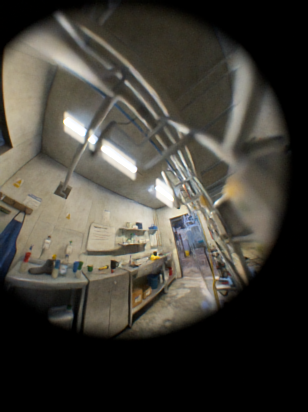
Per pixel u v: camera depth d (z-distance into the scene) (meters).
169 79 0.594
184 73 0.512
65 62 0.080
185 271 1.399
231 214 0.402
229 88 0.445
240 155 0.098
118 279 0.669
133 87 0.440
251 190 0.054
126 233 1.714
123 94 0.405
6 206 0.530
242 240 0.188
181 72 0.513
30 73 0.302
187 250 3.043
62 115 0.898
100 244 1.180
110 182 1.966
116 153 1.302
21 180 0.827
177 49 0.354
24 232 0.560
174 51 0.375
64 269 0.498
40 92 0.541
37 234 0.666
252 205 0.050
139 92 0.459
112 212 1.841
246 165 0.070
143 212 2.666
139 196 2.458
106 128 0.384
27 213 0.699
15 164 0.738
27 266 0.333
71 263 0.715
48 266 0.429
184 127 0.300
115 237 1.457
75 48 0.082
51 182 1.224
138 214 2.431
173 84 0.624
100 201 1.798
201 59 0.355
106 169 1.650
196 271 1.195
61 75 0.546
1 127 0.400
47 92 0.627
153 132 0.521
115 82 0.668
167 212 2.878
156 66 0.519
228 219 0.394
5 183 0.620
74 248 0.887
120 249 1.351
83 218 1.304
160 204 3.000
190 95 0.666
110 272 0.766
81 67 0.084
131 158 0.358
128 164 1.425
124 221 1.909
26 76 0.292
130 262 1.171
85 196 1.604
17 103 0.382
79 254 0.871
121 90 0.391
